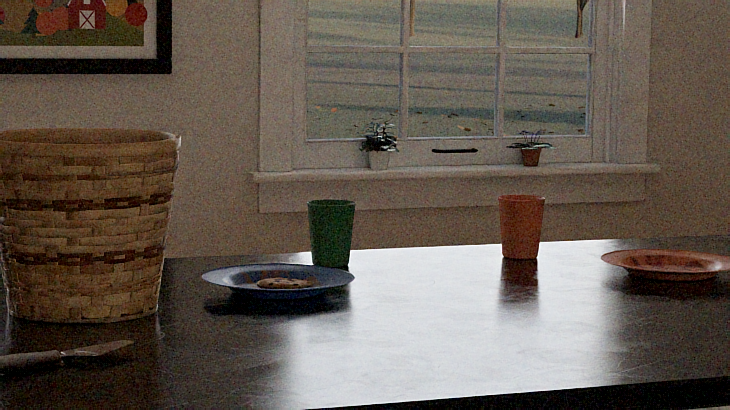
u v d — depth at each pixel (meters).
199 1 4.236
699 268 2.317
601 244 2.567
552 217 4.689
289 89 4.336
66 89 4.140
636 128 4.731
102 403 1.514
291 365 1.684
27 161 1.832
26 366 1.635
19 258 1.876
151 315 1.935
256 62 4.312
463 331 1.872
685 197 4.841
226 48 4.278
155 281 1.936
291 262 2.341
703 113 4.828
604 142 4.763
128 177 1.852
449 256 2.421
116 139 2.047
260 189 4.344
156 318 1.918
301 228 4.416
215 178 4.312
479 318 1.951
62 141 2.042
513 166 4.604
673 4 4.745
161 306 1.992
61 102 4.140
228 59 4.284
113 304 1.884
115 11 4.149
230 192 4.331
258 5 4.295
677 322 1.946
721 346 1.813
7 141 1.847
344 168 4.472
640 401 1.630
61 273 1.860
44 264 1.861
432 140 4.579
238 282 2.128
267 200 4.355
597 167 4.663
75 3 4.110
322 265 2.306
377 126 4.419
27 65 4.074
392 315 1.960
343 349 1.765
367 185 4.453
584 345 1.807
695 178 4.846
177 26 4.224
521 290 2.145
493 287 2.164
